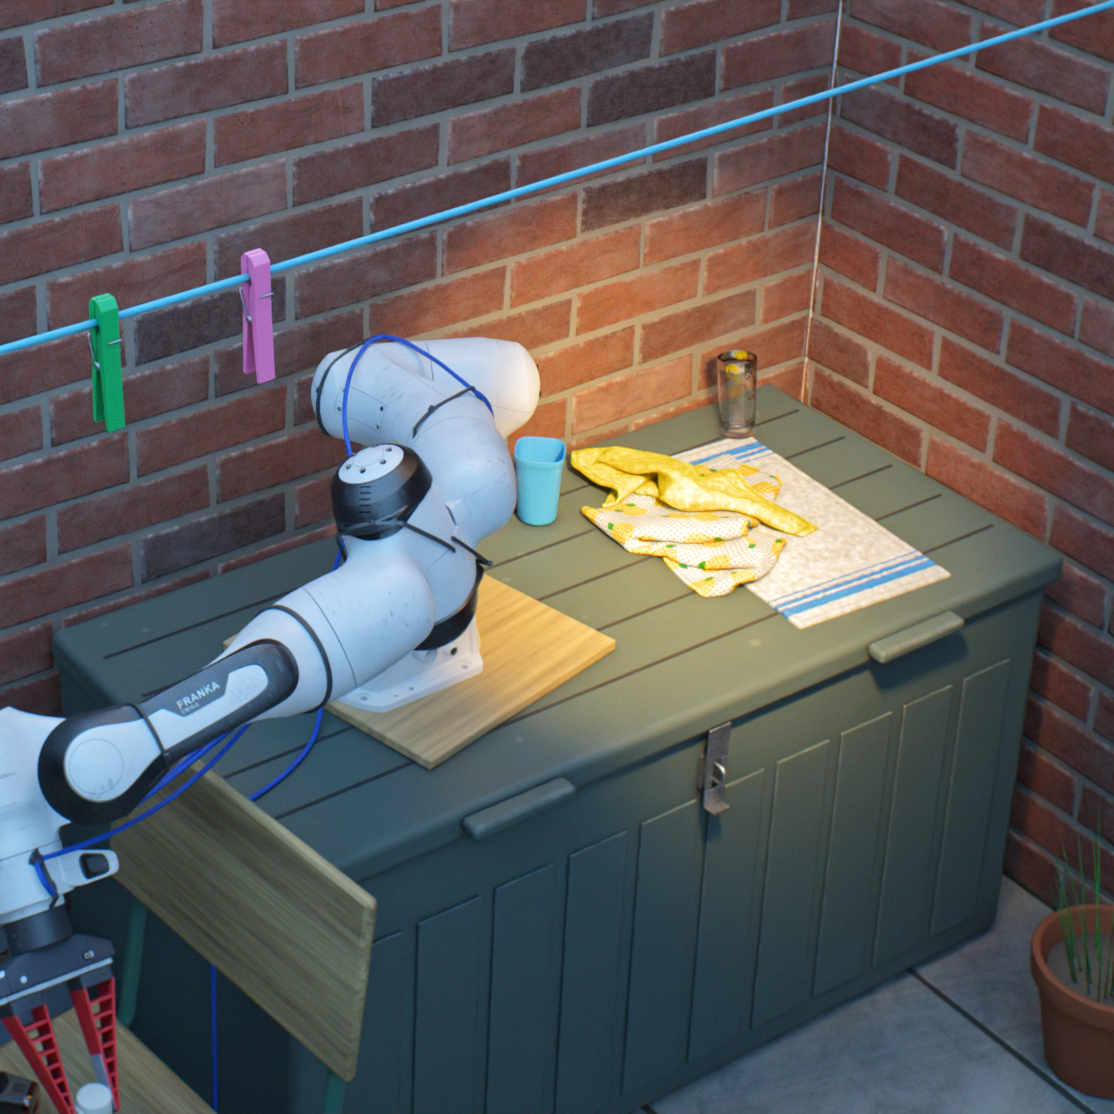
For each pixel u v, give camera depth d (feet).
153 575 10.241
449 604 8.291
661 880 9.750
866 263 11.531
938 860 10.818
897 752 10.347
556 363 11.099
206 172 9.671
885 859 10.572
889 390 11.592
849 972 10.721
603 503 10.759
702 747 9.614
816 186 11.635
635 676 9.656
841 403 11.892
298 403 10.345
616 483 10.770
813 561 10.371
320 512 10.636
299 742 9.273
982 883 11.082
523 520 10.639
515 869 9.253
